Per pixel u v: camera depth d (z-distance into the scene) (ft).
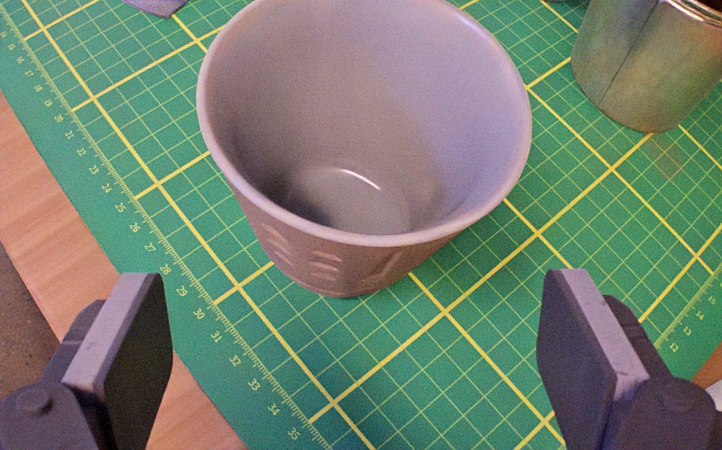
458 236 0.843
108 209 0.800
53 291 0.754
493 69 0.654
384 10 0.686
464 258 0.830
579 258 0.851
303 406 0.724
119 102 0.873
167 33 0.938
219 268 0.785
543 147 0.925
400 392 0.745
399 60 0.720
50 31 0.918
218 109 0.596
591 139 0.944
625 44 0.854
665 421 0.282
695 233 0.895
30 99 0.860
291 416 0.718
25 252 0.771
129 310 0.376
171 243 0.791
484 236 0.848
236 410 0.713
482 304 0.805
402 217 0.812
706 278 0.864
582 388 0.355
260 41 0.654
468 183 0.660
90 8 0.946
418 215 0.781
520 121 0.616
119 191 0.813
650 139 0.962
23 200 0.802
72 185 0.809
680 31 0.779
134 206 0.807
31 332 3.609
